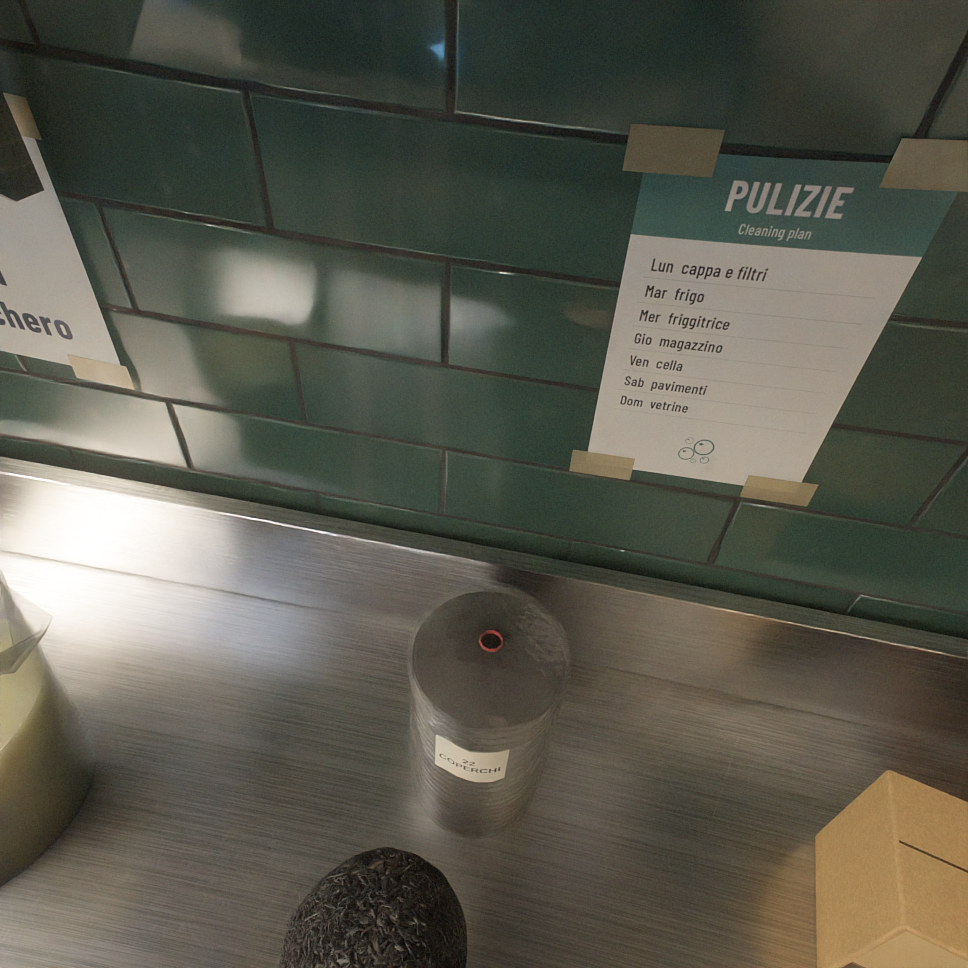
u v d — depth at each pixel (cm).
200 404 44.6
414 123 30.1
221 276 37.4
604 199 30.6
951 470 36.9
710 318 33.0
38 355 43.8
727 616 44.2
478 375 38.5
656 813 43.2
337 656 50.3
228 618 52.4
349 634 51.9
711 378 35.2
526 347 36.5
